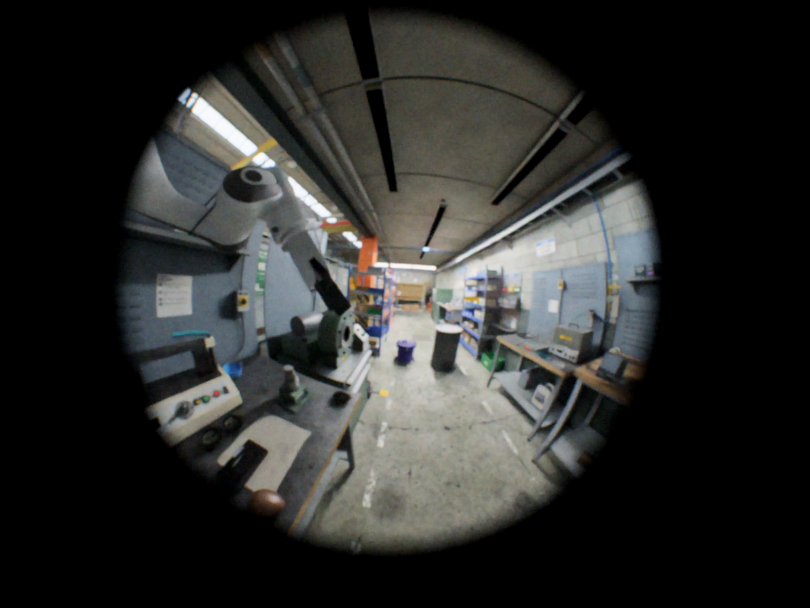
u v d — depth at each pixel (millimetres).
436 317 5435
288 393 356
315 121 693
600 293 380
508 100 295
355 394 519
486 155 922
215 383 185
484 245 2547
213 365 228
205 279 319
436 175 1498
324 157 1209
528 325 1377
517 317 1678
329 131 765
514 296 1833
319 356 904
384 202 2343
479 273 2724
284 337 800
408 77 357
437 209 2219
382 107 569
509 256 2030
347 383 709
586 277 537
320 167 1364
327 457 182
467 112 536
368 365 1208
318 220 298
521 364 1313
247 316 577
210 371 201
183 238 155
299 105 441
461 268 4759
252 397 291
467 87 331
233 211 120
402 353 2291
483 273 2508
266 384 400
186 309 220
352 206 2489
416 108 613
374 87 401
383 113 625
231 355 419
